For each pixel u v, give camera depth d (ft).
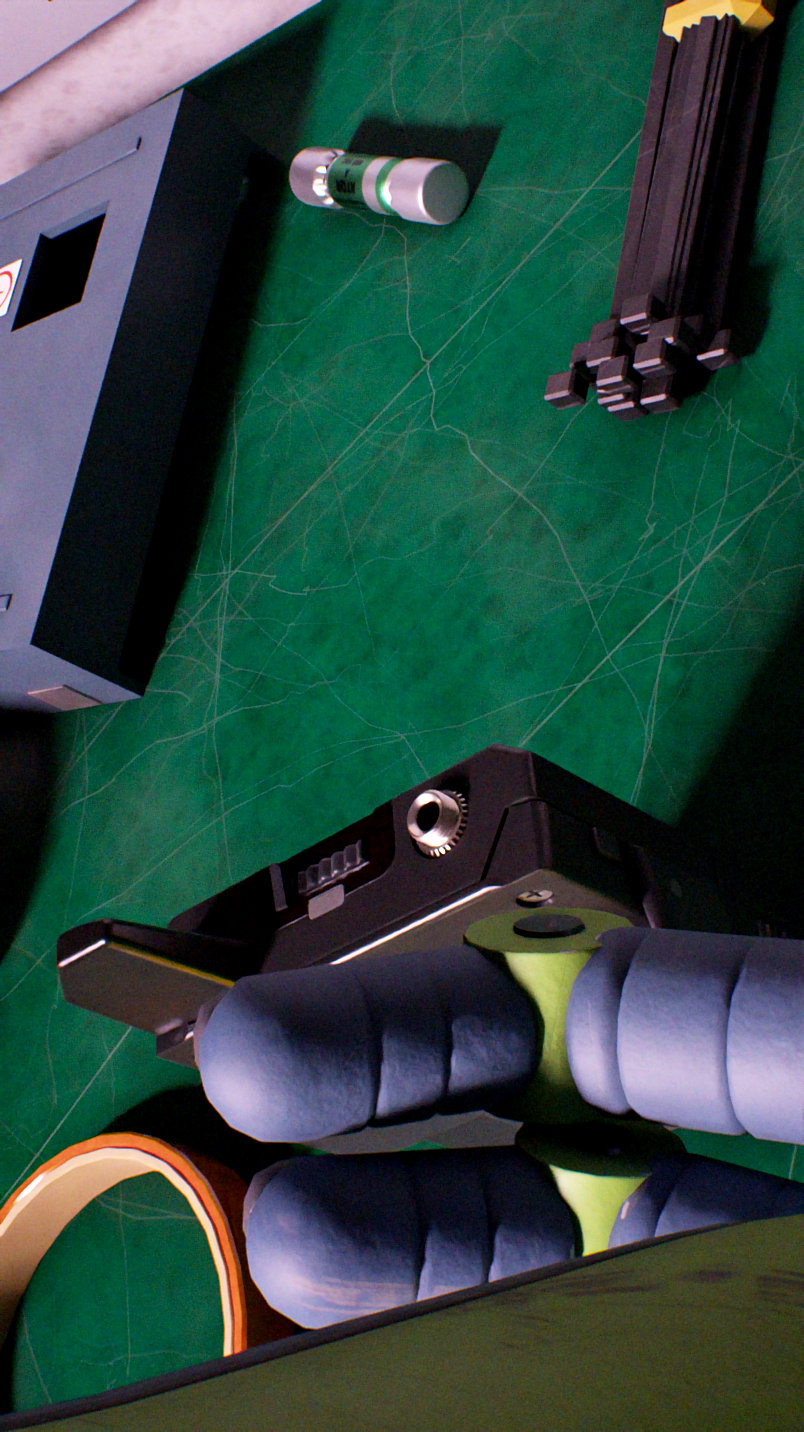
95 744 1.346
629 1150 0.496
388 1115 0.486
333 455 1.279
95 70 1.964
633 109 1.195
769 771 0.916
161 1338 1.059
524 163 1.256
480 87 1.329
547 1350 0.189
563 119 1.244
